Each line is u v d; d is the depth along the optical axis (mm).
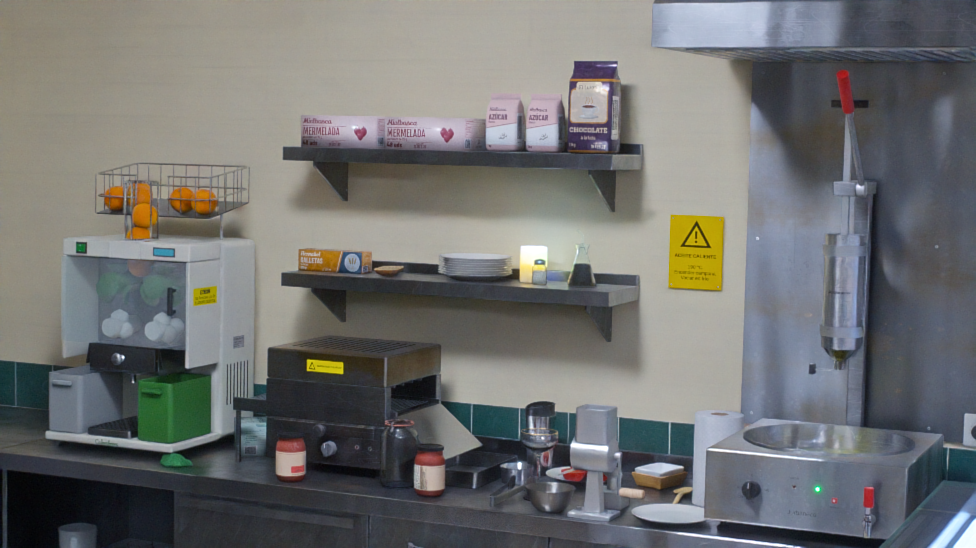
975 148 4337
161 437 4801
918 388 4435
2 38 5577
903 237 4426
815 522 3955
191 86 5293
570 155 4533
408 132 4763
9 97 5581
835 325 4204
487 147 4726
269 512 4505
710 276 4643
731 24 3943
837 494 3930
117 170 5427
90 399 4948
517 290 4621
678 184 4673
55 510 5128
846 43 3839
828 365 4528
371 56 5031
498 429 4940
